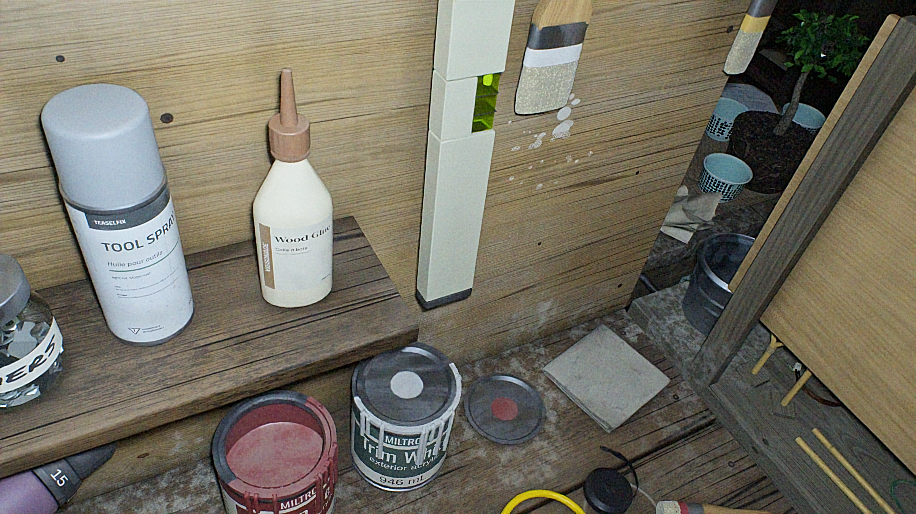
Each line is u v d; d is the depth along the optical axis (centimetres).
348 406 79.7
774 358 99.0
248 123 48.3
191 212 51.1
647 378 87.5
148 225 40.3
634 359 89.5
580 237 78.6
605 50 60.0
